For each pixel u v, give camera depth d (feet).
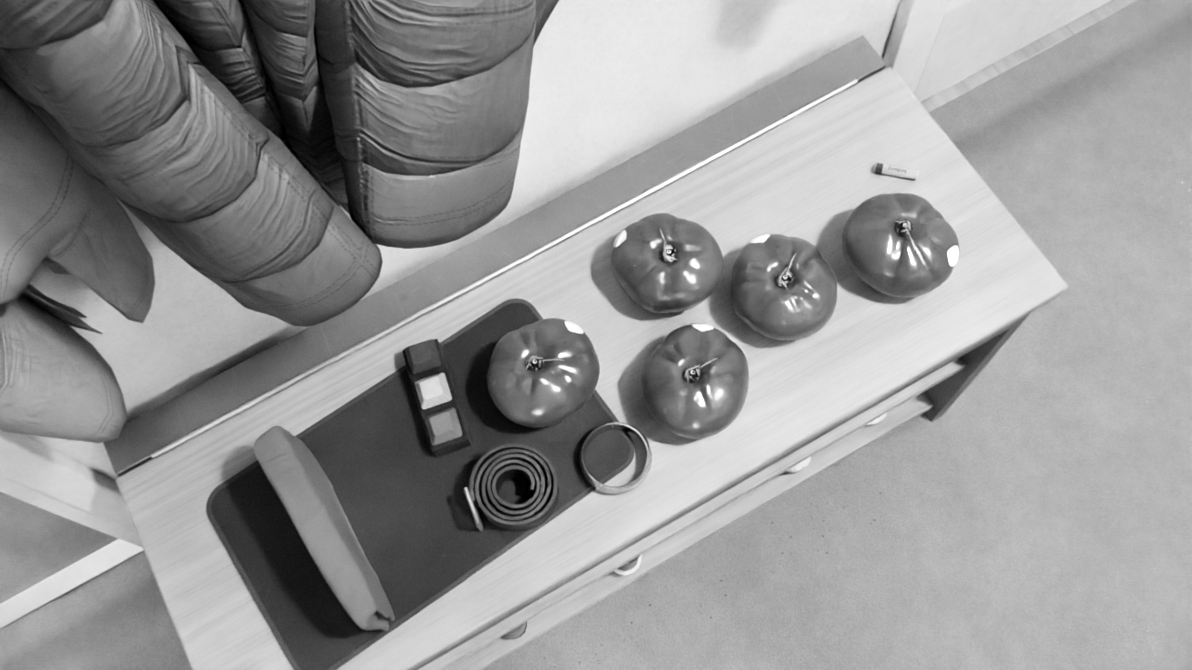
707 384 3.098
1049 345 4.921
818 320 3.200
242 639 3.150
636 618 4.604
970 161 5.278
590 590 4.496
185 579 3.223
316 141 1.978
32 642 4.721
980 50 5.208
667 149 3.643
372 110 1.785
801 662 4.500
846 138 3.614
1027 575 4.567
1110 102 5.348
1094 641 4.452
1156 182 5.178
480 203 2.046
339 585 2.867
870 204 3.301
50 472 3.398
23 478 3.339
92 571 4.813
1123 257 5.051
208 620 3.175
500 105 1.908
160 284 2.969
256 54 1.708
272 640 3.143
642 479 3.188
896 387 3.310
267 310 2.023
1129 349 4.890
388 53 1.704
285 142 2.023
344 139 1.854
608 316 3.440
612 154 3.659
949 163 3.557
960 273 3.417
